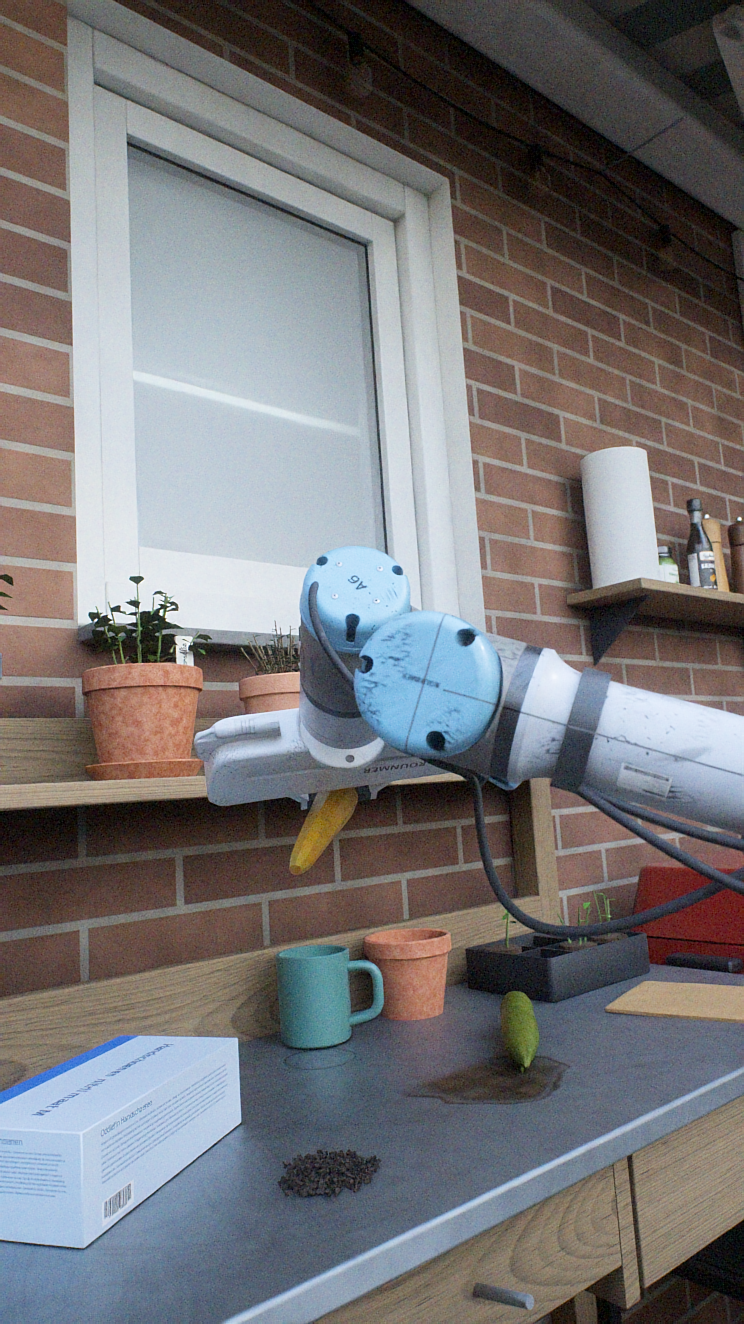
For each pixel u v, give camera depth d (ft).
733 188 6.569
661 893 4.433
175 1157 2.107
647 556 4.894
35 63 3.448
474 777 1.567
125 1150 1.934
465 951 3.826
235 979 3.245
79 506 3.473
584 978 3.600
